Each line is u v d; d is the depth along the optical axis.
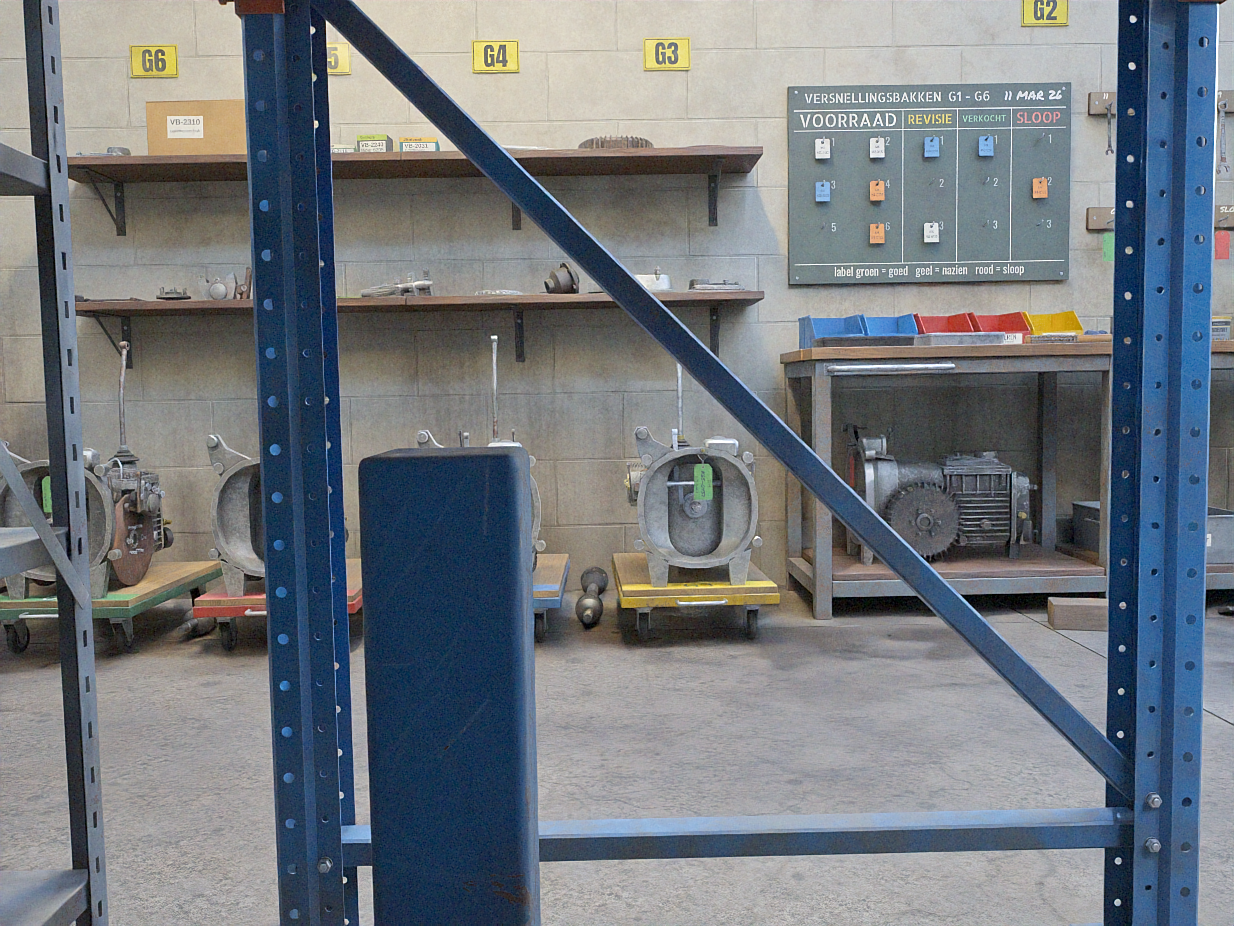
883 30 3.300
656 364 3.366
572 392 3.368
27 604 2.615
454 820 0.226
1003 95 3.301
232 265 3.323
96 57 3.270
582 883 1.390
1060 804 1.621
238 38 3.273
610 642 2.711
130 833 1.577
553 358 3.359
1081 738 1.155
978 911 1.298
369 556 0.222
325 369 1.155
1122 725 1.198
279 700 1.103
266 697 2.274
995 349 2.865
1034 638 2.672
